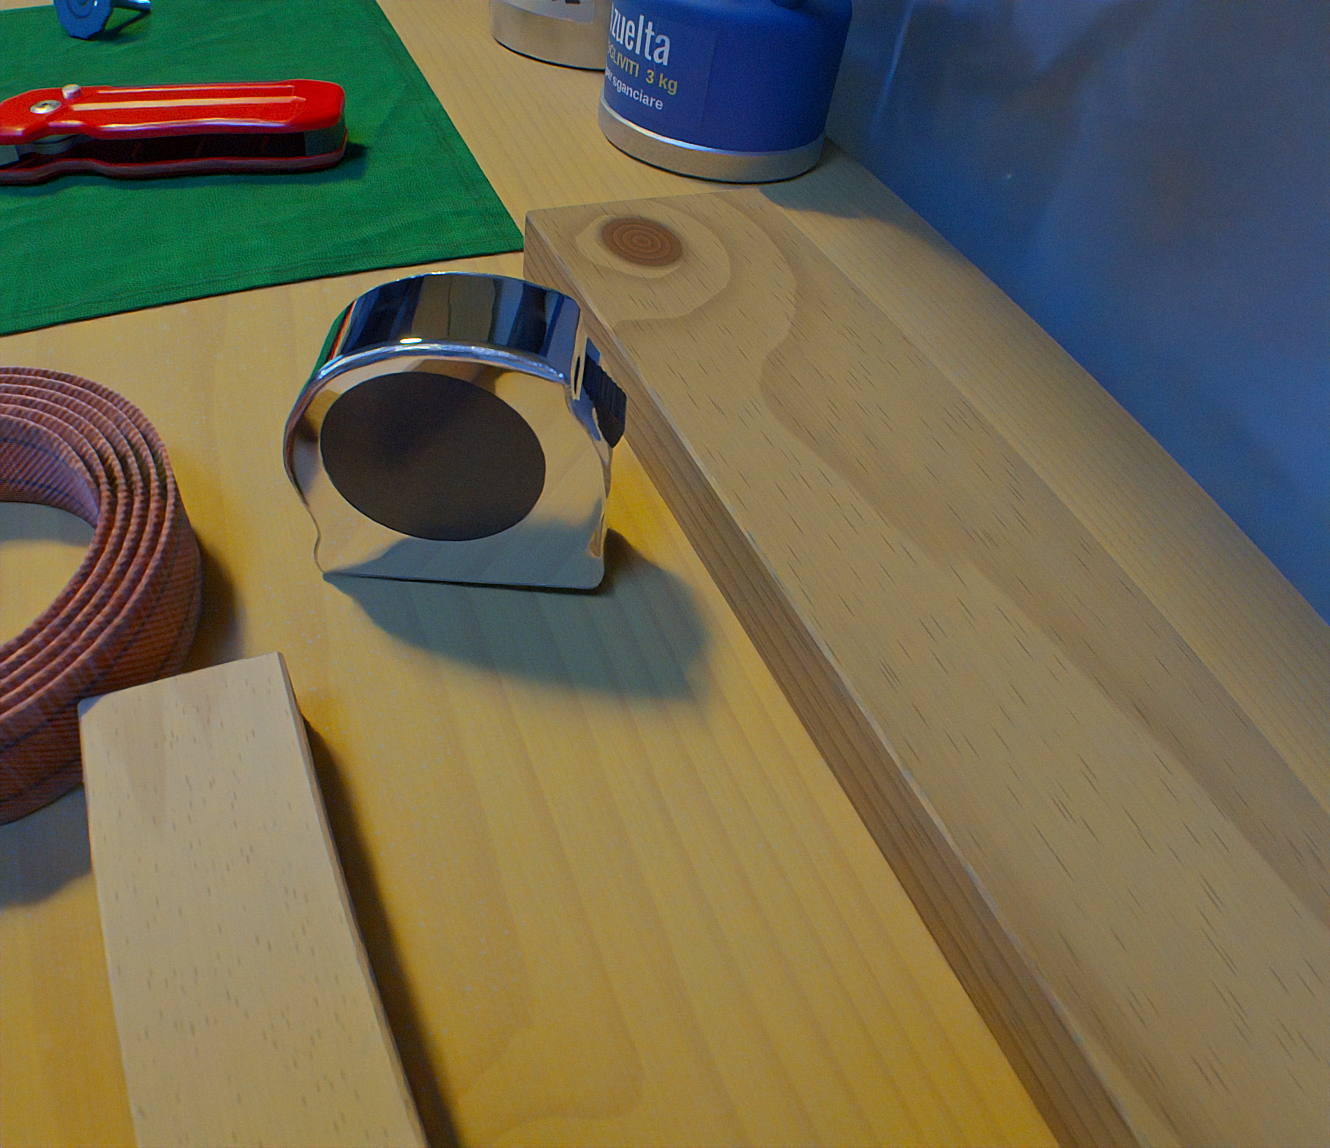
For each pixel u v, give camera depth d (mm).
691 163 321
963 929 145
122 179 282
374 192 291
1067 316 315
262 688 147
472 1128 126
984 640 172
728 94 301
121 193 276
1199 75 242
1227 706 169
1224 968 133
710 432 200
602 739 173
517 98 357
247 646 175
